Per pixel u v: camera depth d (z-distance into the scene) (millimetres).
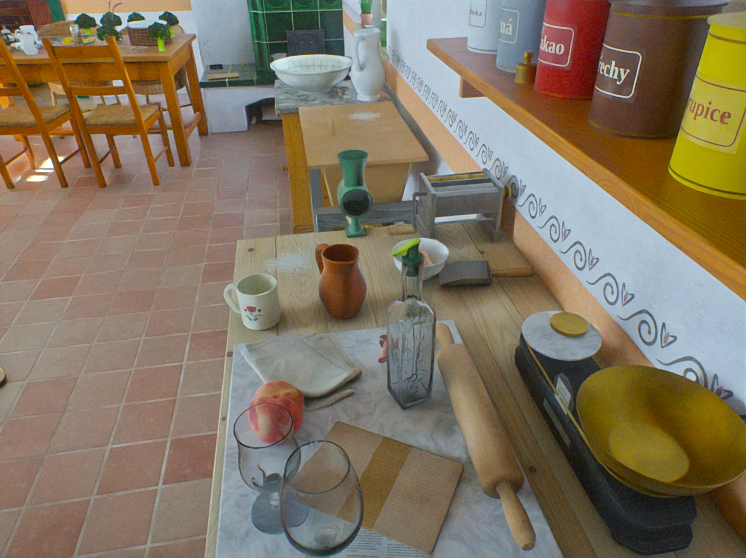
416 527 716
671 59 583
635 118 622
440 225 1478
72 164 4097
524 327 934
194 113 4862
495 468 728
